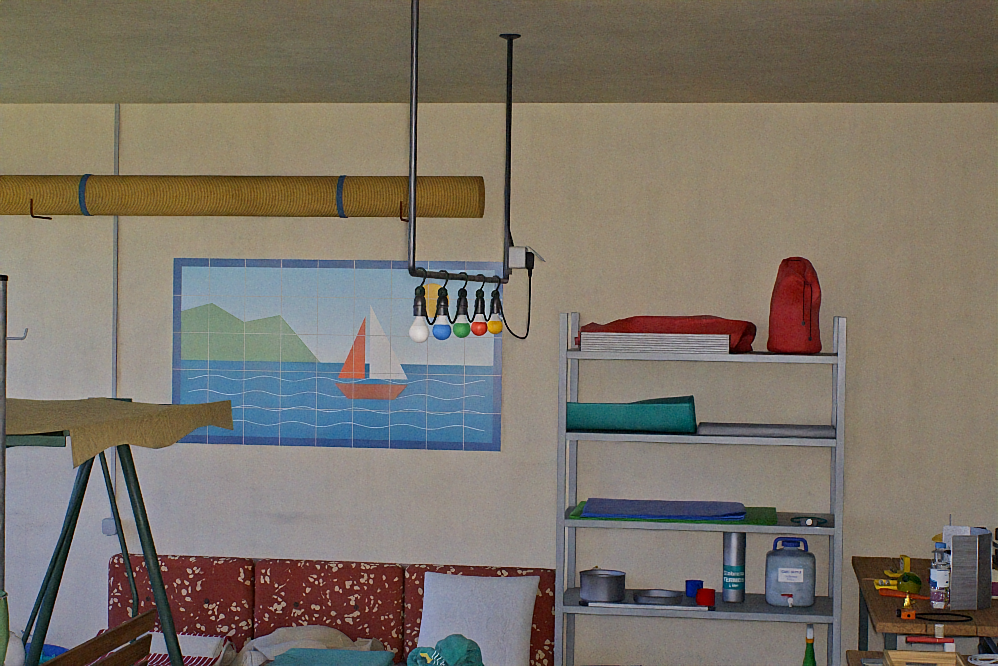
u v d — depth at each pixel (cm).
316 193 700.0
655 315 700.1
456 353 710.7
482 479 711.0
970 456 684.1
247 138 721.9
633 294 701.1
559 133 704.1
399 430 714.6
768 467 695.0
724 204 695.5
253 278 721.9
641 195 700.0
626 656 704.2
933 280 684.8
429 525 714.3
